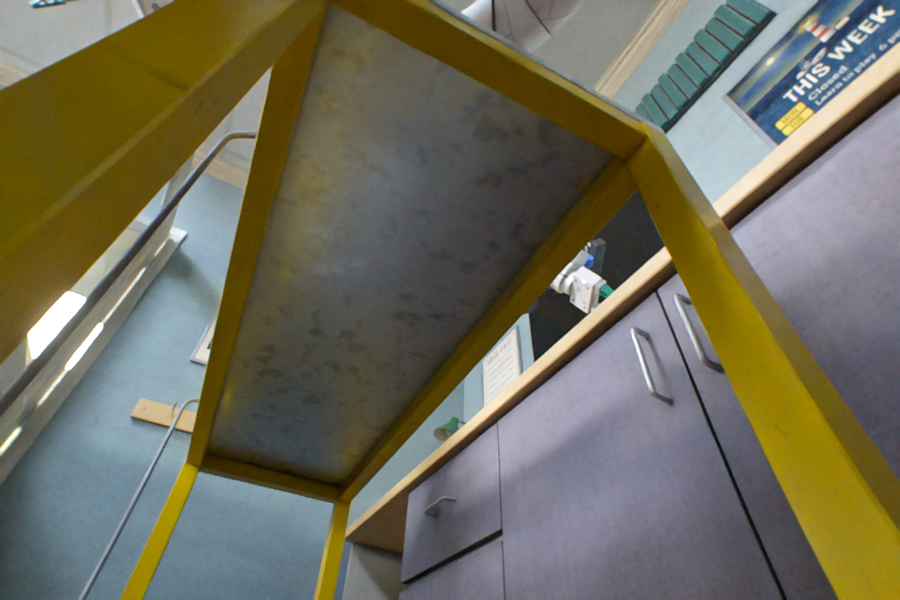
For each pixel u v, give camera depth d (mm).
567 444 863
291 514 1803
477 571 968
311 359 788
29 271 116
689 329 662
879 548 197
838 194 581
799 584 472
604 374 843
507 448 1039
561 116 446
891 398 461
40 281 122
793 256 602
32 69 2467
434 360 772
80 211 128
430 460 1324
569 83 449
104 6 2237
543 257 575
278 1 260
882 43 1162
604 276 1722
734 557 533
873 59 1165
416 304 683
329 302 689
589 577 704
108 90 153
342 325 723
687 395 668
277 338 754
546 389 989
